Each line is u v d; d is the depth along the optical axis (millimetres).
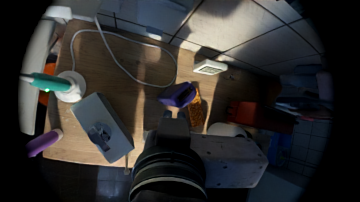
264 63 427
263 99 537
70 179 998
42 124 930
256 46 337
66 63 323
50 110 312
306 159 1340
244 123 408
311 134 1354
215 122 473
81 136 338
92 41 343
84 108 259
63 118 323
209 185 140
